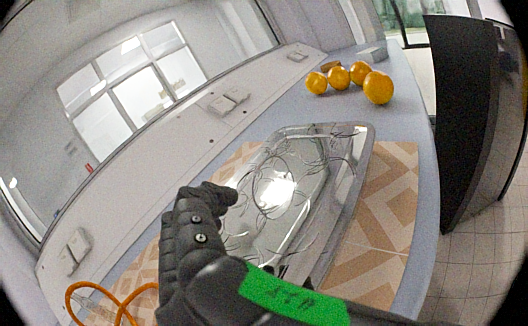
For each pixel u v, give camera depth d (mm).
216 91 711
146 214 415
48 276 180
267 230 171
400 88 352
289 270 123
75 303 187
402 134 243
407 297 84
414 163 188
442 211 574
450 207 491
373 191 200
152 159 505
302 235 144
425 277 86
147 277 246
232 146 553
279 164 254
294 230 152
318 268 119
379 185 201
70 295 100
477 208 393
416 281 90
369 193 201
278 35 1198
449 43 260
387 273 115
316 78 513
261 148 328
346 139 218
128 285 239
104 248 329
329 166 196
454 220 463
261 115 662
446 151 509
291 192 199
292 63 941
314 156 230
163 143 542
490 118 184
